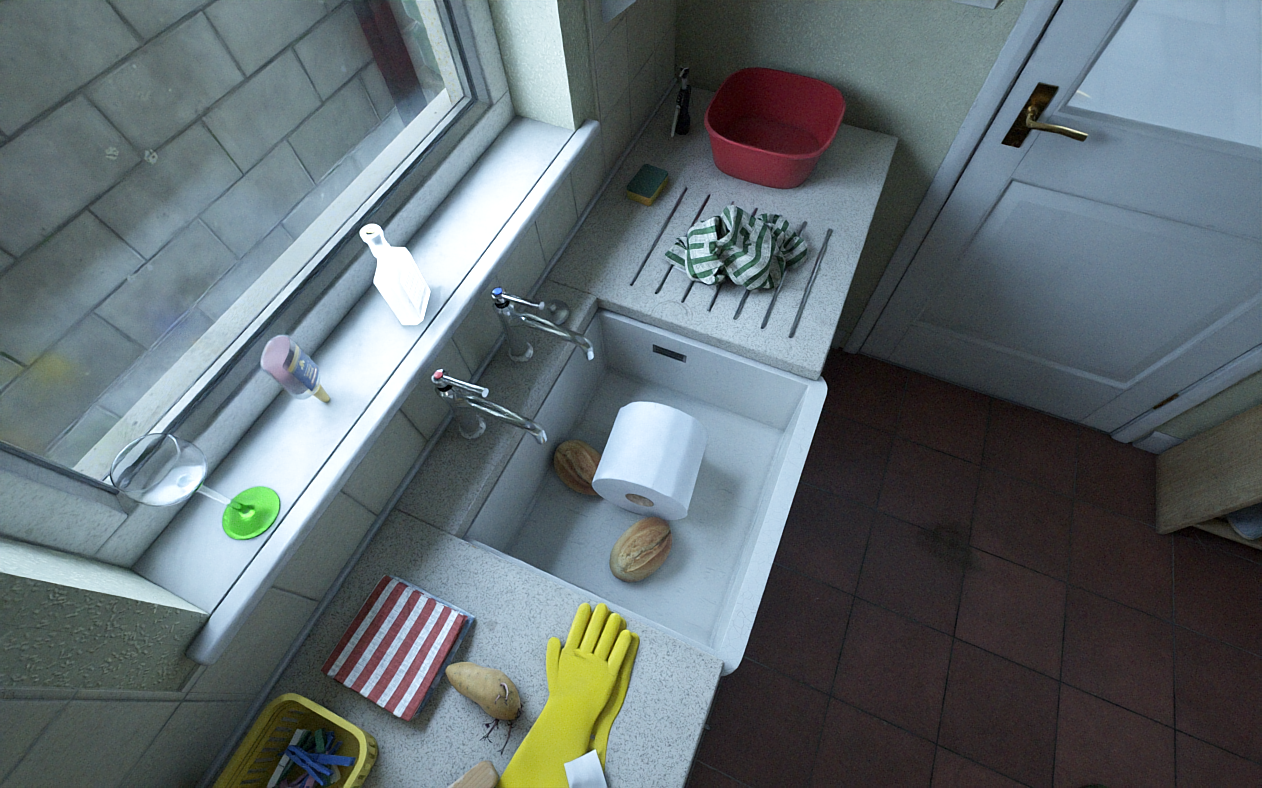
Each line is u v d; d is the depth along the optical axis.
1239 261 1.342
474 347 1.037
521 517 1.192
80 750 0.584
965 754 1.531
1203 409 1.729
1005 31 1.155
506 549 1.170
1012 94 1.244
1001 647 1.658
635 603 1.118
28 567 0.519
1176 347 1.607
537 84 1.064
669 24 1.359
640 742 0.787
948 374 2.061
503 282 1.053
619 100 1.247
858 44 1.284
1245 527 1.662
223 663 0.729
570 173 1.151
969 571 1.763
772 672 1.635
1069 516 1.843
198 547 0.727
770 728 1.568
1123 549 1.789
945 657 1.647
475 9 0.937
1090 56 1.134
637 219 1.275
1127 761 1.518
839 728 1.565
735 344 1.112
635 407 1.130
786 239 1.205
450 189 1.037
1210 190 1.242
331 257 0.865
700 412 1.321
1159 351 1.634
